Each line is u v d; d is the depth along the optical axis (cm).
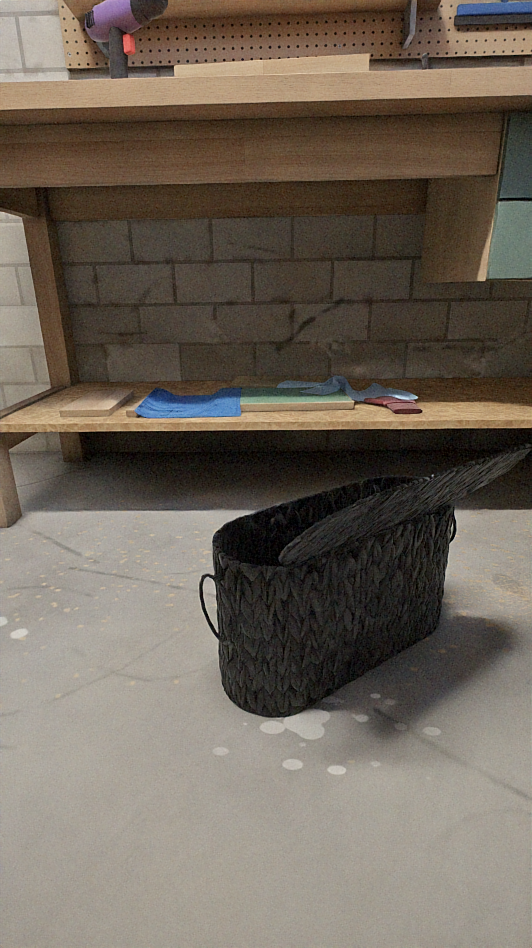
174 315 158.1
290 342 160.1
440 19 128.2
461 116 89.9
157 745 61.8
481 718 64.8
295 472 152.9
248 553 72.9
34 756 60.6
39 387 167.5
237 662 64.0
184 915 44.9
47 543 112.0
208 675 72.9
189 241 150.3
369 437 170.8
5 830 52.3
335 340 159.6
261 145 92.3
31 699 69.1
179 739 62.5
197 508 128.8
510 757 59.4
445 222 122.2
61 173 94.7
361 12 128.1
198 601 90.2
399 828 51.8
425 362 161.3
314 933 43.5
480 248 101.1
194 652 77.5
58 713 66.7
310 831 51.7
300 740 62.1
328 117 90.4
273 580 57.9
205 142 92.3
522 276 97.3
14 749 61.5
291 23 129.3
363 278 152.8
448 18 128.1
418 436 170.2
